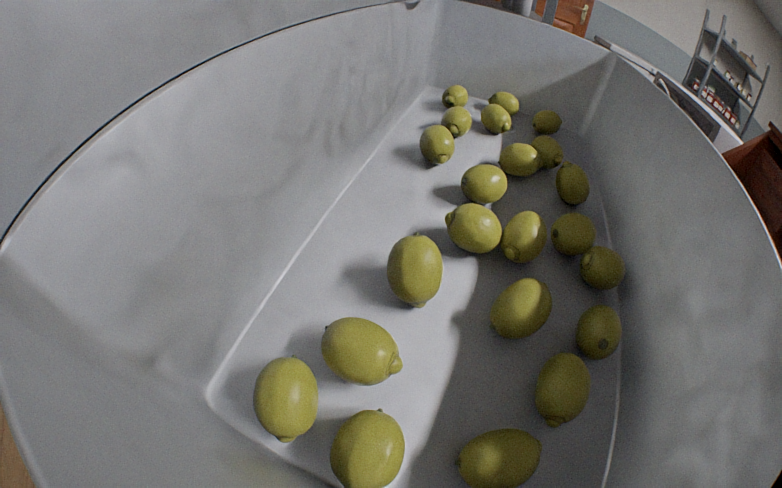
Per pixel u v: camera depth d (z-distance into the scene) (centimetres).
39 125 6.9
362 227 47.1
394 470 20.6
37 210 7.7
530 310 30.5
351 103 43.4
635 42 162.3
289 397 23.5
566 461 23.3
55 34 5.3
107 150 12.1
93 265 12.8
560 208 52.8
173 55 14.8
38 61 5.0
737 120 111.4
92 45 8.4
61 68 6.9
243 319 33.8
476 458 21.1
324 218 48.0
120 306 15.6
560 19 176.6
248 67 21.5
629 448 19.7
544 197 54.7
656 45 149.5
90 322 12.6
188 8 13.8
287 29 24.1
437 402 30.0
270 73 24.4
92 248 12.5
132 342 17.0
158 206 17.7
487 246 40.4
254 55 21.4
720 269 16.4
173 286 21.2
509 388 30.8
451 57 78.4
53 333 8.5
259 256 33.8
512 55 69.9
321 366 32.4
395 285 35.2
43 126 7.2
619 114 51.5
